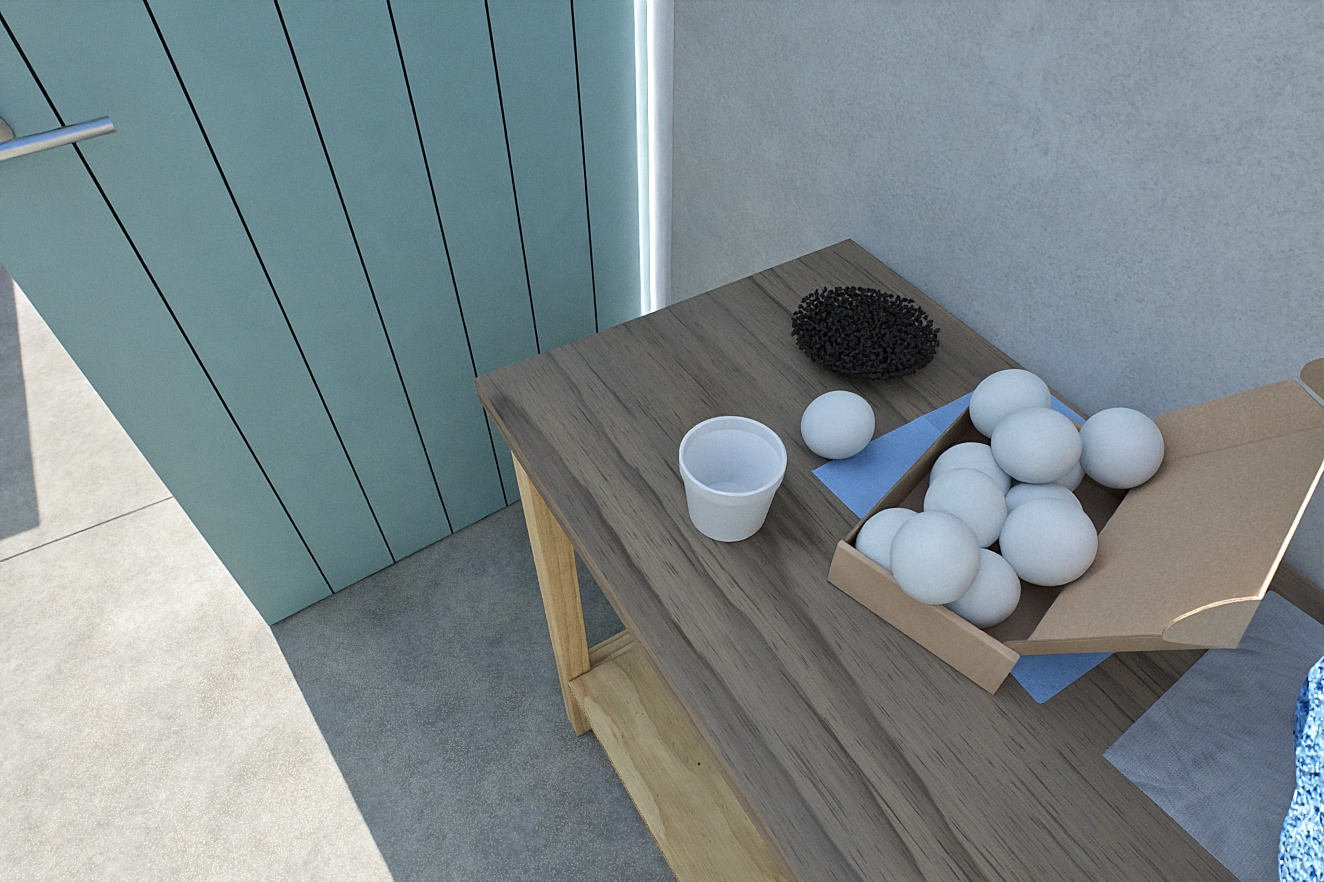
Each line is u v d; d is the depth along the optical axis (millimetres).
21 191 911
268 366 1229
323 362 1282
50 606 1619
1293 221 595
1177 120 638
